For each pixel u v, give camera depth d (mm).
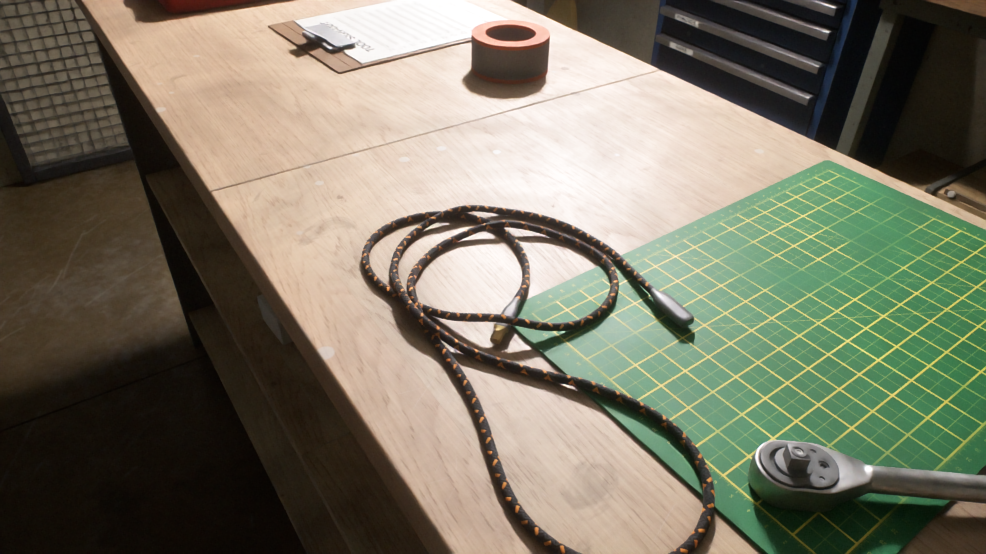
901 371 526
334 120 848
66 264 2178
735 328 561
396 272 602
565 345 542
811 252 645
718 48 2259
